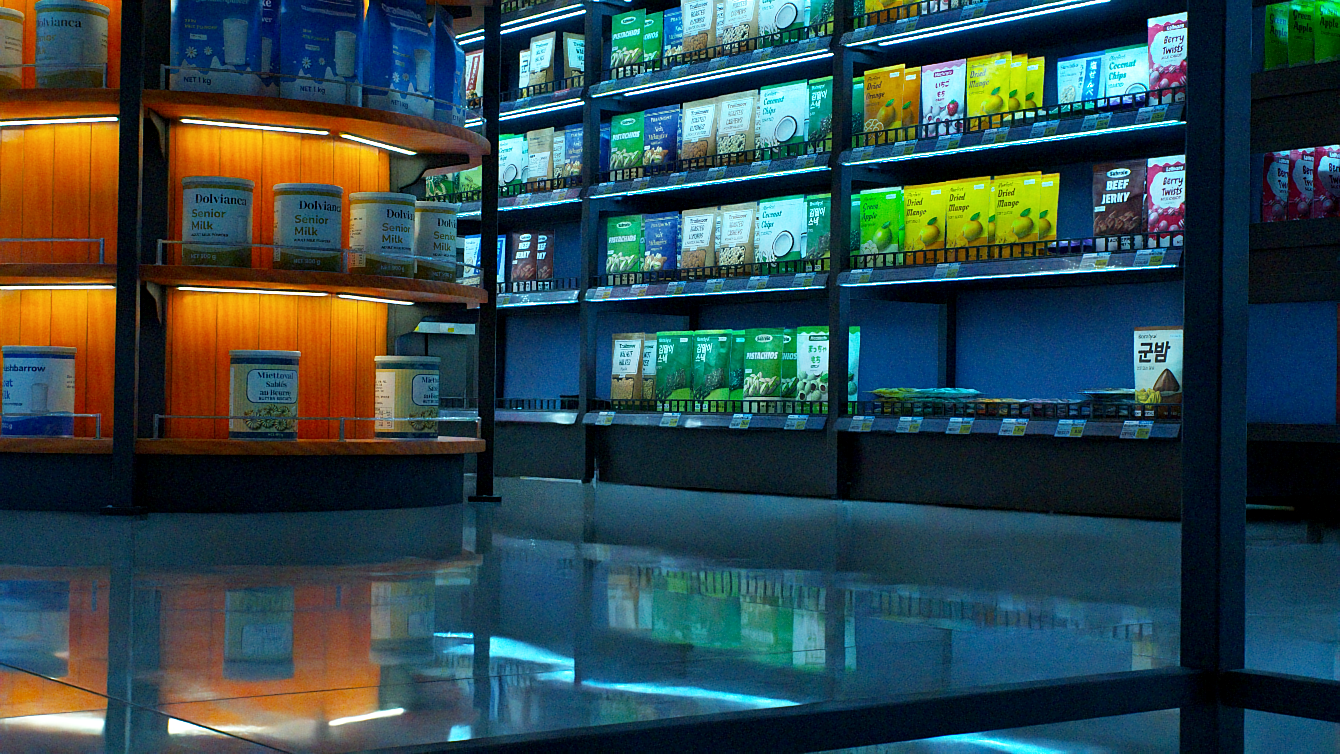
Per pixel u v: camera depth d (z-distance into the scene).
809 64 4.899
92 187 3.736
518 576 2.322
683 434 5.043
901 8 4.463
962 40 4.558
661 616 1.896
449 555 2.635
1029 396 4.570
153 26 3.719
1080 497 4.013
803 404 4.637
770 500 4.420
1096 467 3.982
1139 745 1.197
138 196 3.509
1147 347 3.909
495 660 1.548
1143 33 4.336
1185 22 3.856
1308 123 3.564
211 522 3.291
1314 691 0.644
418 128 3.797
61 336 3.749
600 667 1.515
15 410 3.581
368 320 4.005
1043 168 4.553
